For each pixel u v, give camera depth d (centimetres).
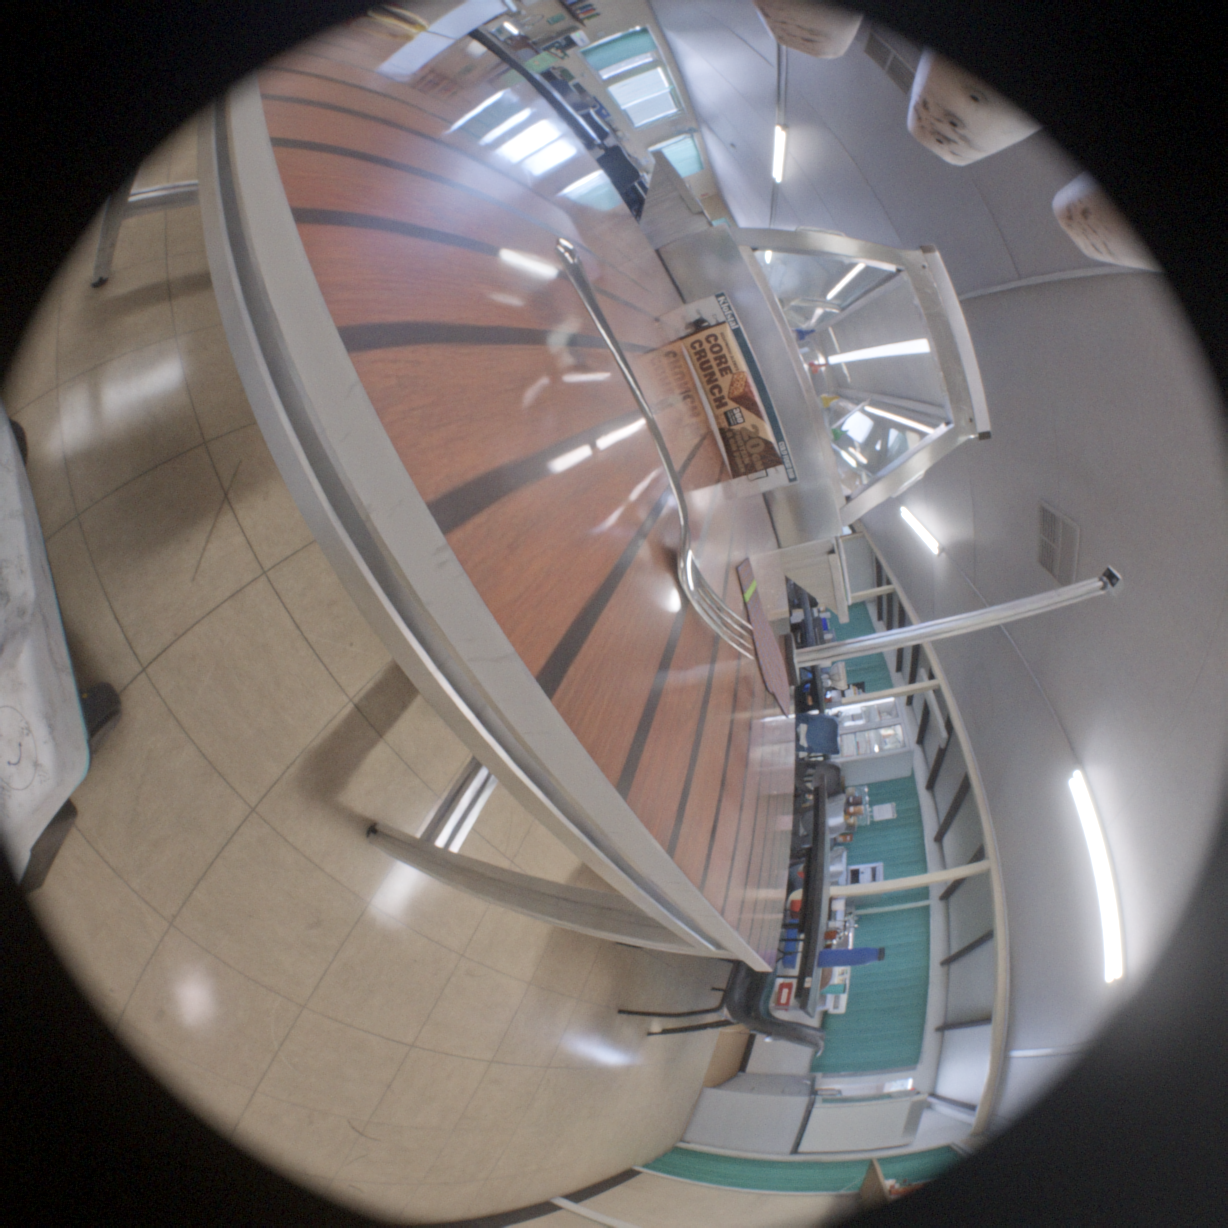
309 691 58.4
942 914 249.6
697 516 23.1
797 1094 110.1
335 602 66.7
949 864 284.6
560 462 10.8
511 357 9.5
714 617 18.9
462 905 72.6
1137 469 39.2
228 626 46.2
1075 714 101.9
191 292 28.8
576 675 9.5
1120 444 45.0
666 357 28.5
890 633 48.9
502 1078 53.9
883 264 46.6
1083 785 80.7
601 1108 71.5
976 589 238.7
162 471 34.1
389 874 61.0
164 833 26.0
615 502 13.4
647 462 17.3
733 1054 199.6
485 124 10.1
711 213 595.9
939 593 342.6
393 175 5.3
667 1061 117.8
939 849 319.1
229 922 29.2
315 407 5.9
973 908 192.7
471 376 8.0
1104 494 64.2
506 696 8.9
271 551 55.3
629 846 12.1
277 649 54.2
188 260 23.8
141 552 31.3
